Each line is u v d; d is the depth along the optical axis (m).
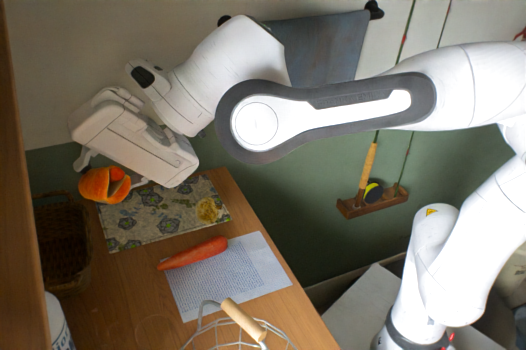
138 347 0.867
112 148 0.641
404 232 2.011
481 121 0.604
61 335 0.702
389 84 0.543
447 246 0.805
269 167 1.421
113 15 0.961
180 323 0.911
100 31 0.969
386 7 1.249
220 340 0.889
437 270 0.806
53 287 0.839
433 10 1.327
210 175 1.261
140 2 0.969
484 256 0.774
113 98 0.604
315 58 1.149
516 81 0.572
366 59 1.329
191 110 0.625
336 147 1.497
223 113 0.545
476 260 0.777
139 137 0.652
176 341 0.881
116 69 1.032
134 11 0.975
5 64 0.608
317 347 0.890
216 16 1.059
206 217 1.118
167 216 1.127
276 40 0.613
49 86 0.992
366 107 0.544
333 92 0.539
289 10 1.129
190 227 1.104
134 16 0.981
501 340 1.761
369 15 1.146
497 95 0.576
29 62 0.946
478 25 1.443
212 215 1.115
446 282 0.786
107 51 1.000
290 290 0.988
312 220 1.676
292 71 1.147
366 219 1.823
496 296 1.889
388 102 0.546
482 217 0.766
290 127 0.538
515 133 0.648
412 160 1.719
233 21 0.613
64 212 1.024
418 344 0.961
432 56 0.589
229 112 0.537
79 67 0.995
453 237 0.801
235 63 0.607
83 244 1.037
